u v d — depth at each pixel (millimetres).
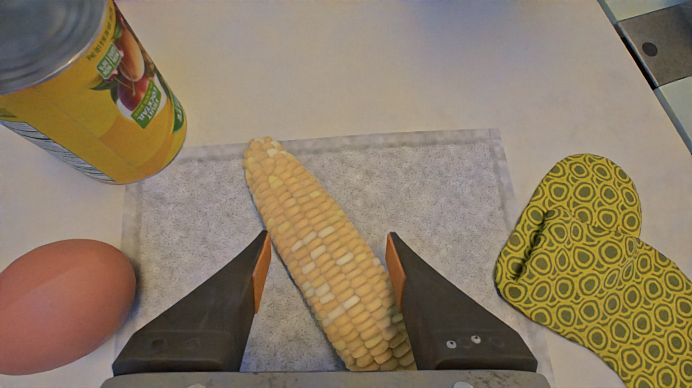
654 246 248
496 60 277
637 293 236
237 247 222
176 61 254
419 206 239
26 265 161
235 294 139
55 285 158
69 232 219
